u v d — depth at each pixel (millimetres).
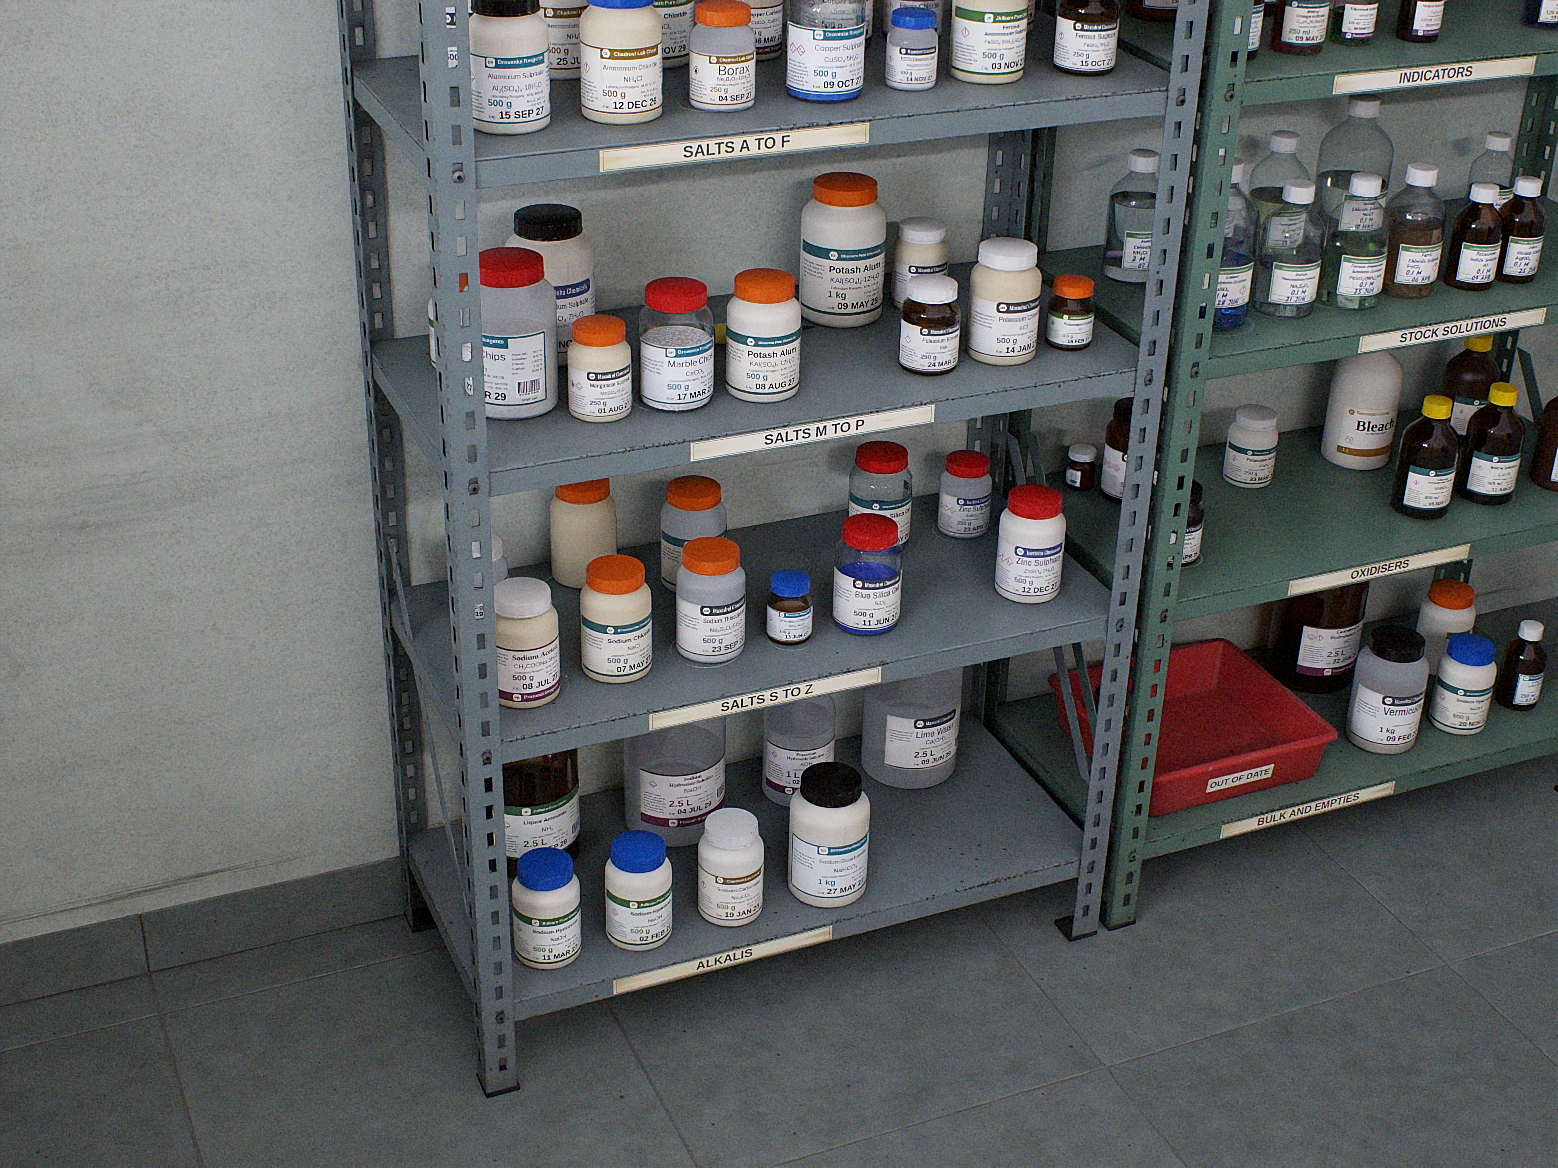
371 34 2374
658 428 2344
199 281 2430
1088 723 3065
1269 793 3026
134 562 2555
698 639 2547
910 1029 2774
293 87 2372
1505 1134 2626
